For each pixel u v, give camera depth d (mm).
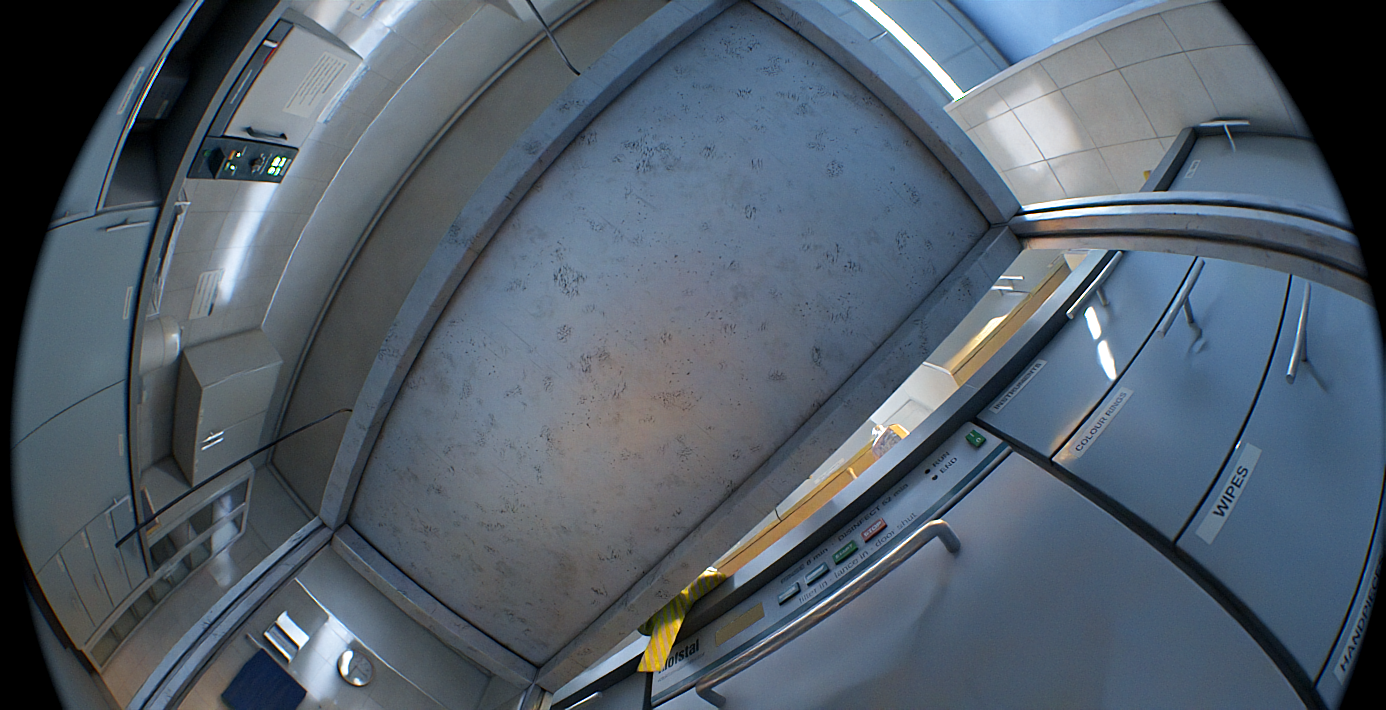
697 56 333
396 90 1165
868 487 540
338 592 2464
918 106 318
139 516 609
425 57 1110
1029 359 475
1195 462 194
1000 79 723
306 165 1069
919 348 416
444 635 561
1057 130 710
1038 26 1019
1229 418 169
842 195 394
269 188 955
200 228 694
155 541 864
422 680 2594
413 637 2808
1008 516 353
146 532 718
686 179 389
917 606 369
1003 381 486
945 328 408
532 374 461
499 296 428
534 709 560
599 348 452
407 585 552
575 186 388
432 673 2717
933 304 406
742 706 431
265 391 1595
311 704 1677
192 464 1171
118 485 454
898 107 336
